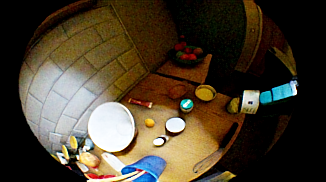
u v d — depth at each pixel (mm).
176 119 230
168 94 336
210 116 247
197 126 235
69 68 166
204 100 264
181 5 279
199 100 293
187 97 338
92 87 273
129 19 244
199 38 516
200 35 483
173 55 559
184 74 455
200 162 107
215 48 507
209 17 285
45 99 82
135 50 373
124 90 428
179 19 429
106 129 260
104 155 167
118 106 279
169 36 527
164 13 354
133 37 326
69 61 155
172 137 228
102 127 255
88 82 252
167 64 567
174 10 353
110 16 168
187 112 271
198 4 211
